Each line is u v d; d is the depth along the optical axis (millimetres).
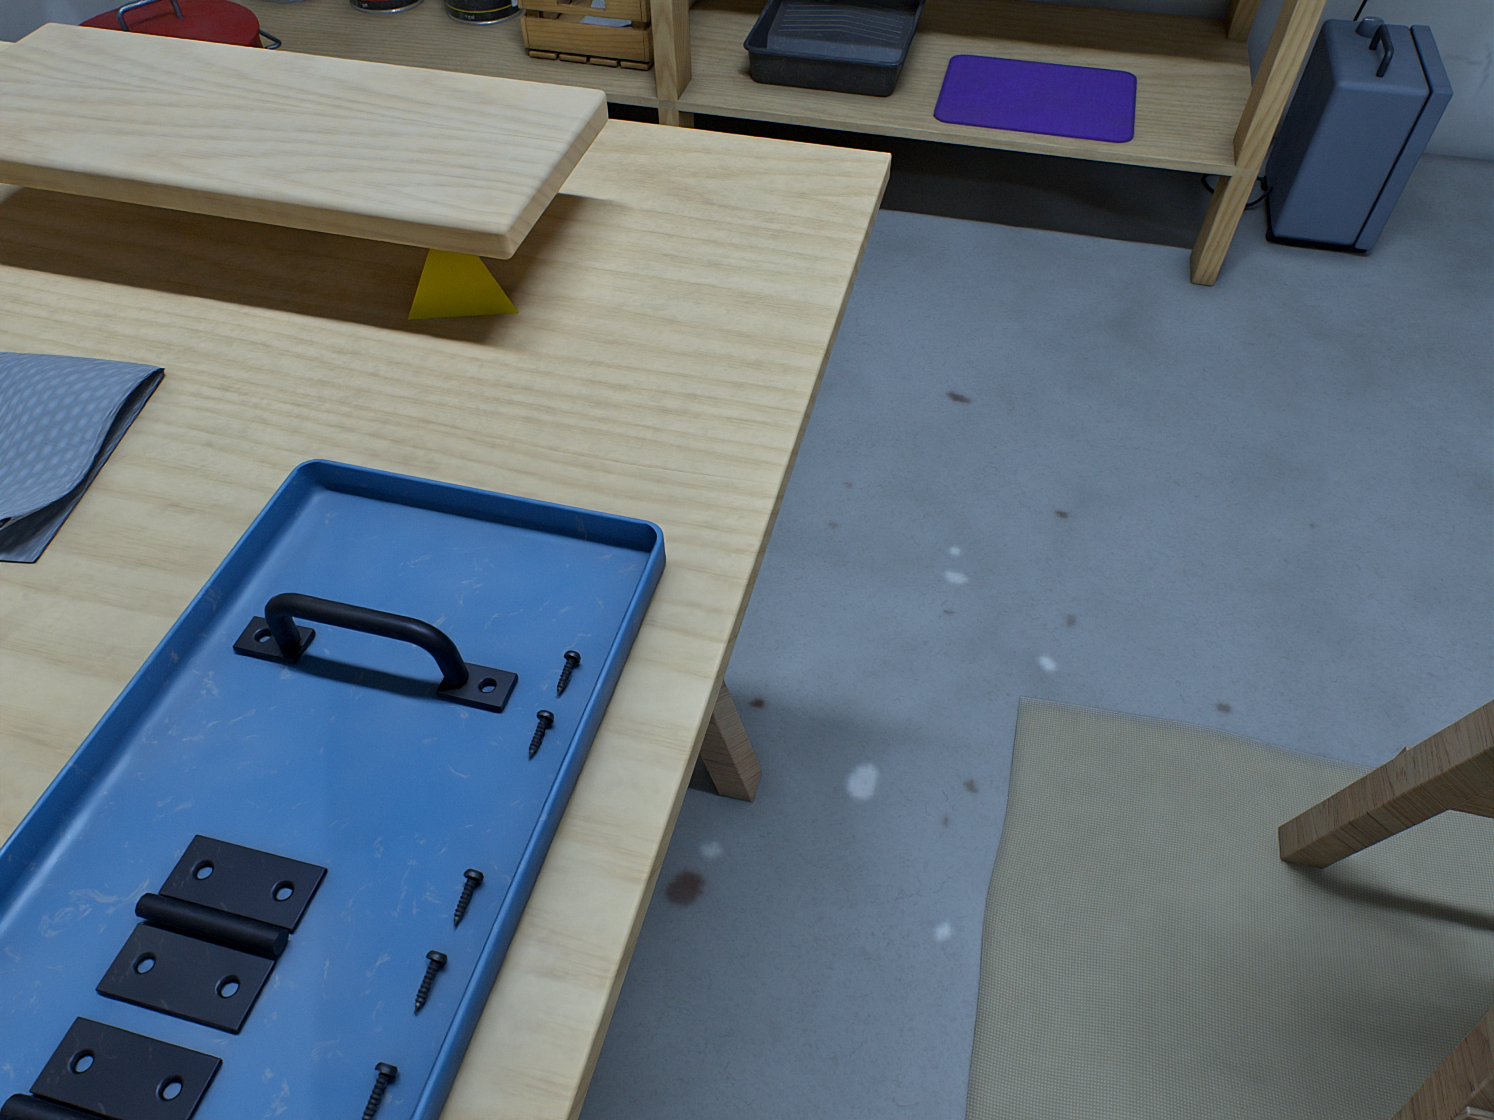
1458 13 1906
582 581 434
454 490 447
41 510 464
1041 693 1275
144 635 421
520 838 360
